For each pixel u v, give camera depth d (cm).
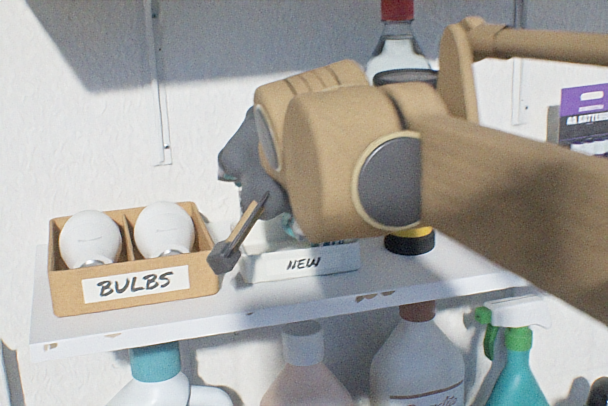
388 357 98.3
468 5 98.4
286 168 51.0
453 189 41.5
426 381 97.8
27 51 88.1
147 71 91.3
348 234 46.9
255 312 76.5
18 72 88.5
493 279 81.7
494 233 38.0
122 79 91.3
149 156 94.6
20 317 96.5
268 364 106.2
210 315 75.8
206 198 97.7
